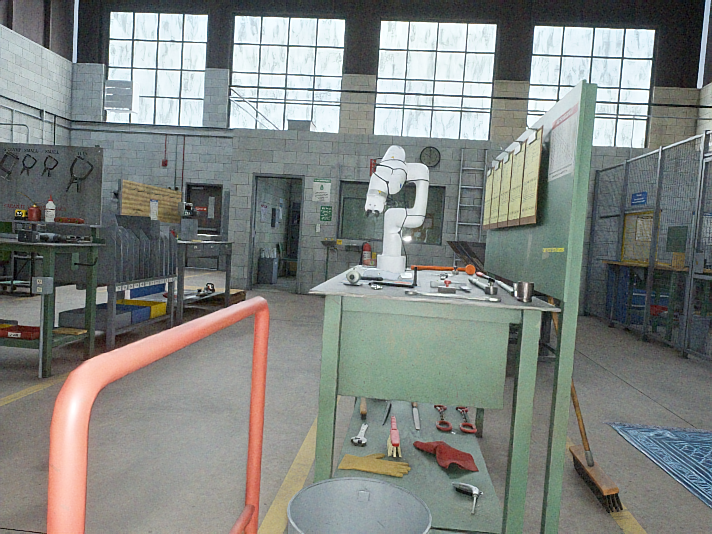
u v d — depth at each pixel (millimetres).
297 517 1319
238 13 12943
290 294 9072
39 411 2883
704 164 5479
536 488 2350
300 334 5556
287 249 12675
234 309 745
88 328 3969
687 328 5584
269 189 11007
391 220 2274
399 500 1380
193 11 13001
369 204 2068
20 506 1932
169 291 5320
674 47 12186
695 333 5880
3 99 11108
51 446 389
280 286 10287
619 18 12254
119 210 5545
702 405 3860
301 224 9127
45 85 12332
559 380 1493
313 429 2881
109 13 13241
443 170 8885
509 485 1531
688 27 12028
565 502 2237
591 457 2371
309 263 9153
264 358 921
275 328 5805
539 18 12402
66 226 4235
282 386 3646
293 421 2984
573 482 2435
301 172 9086
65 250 3646
